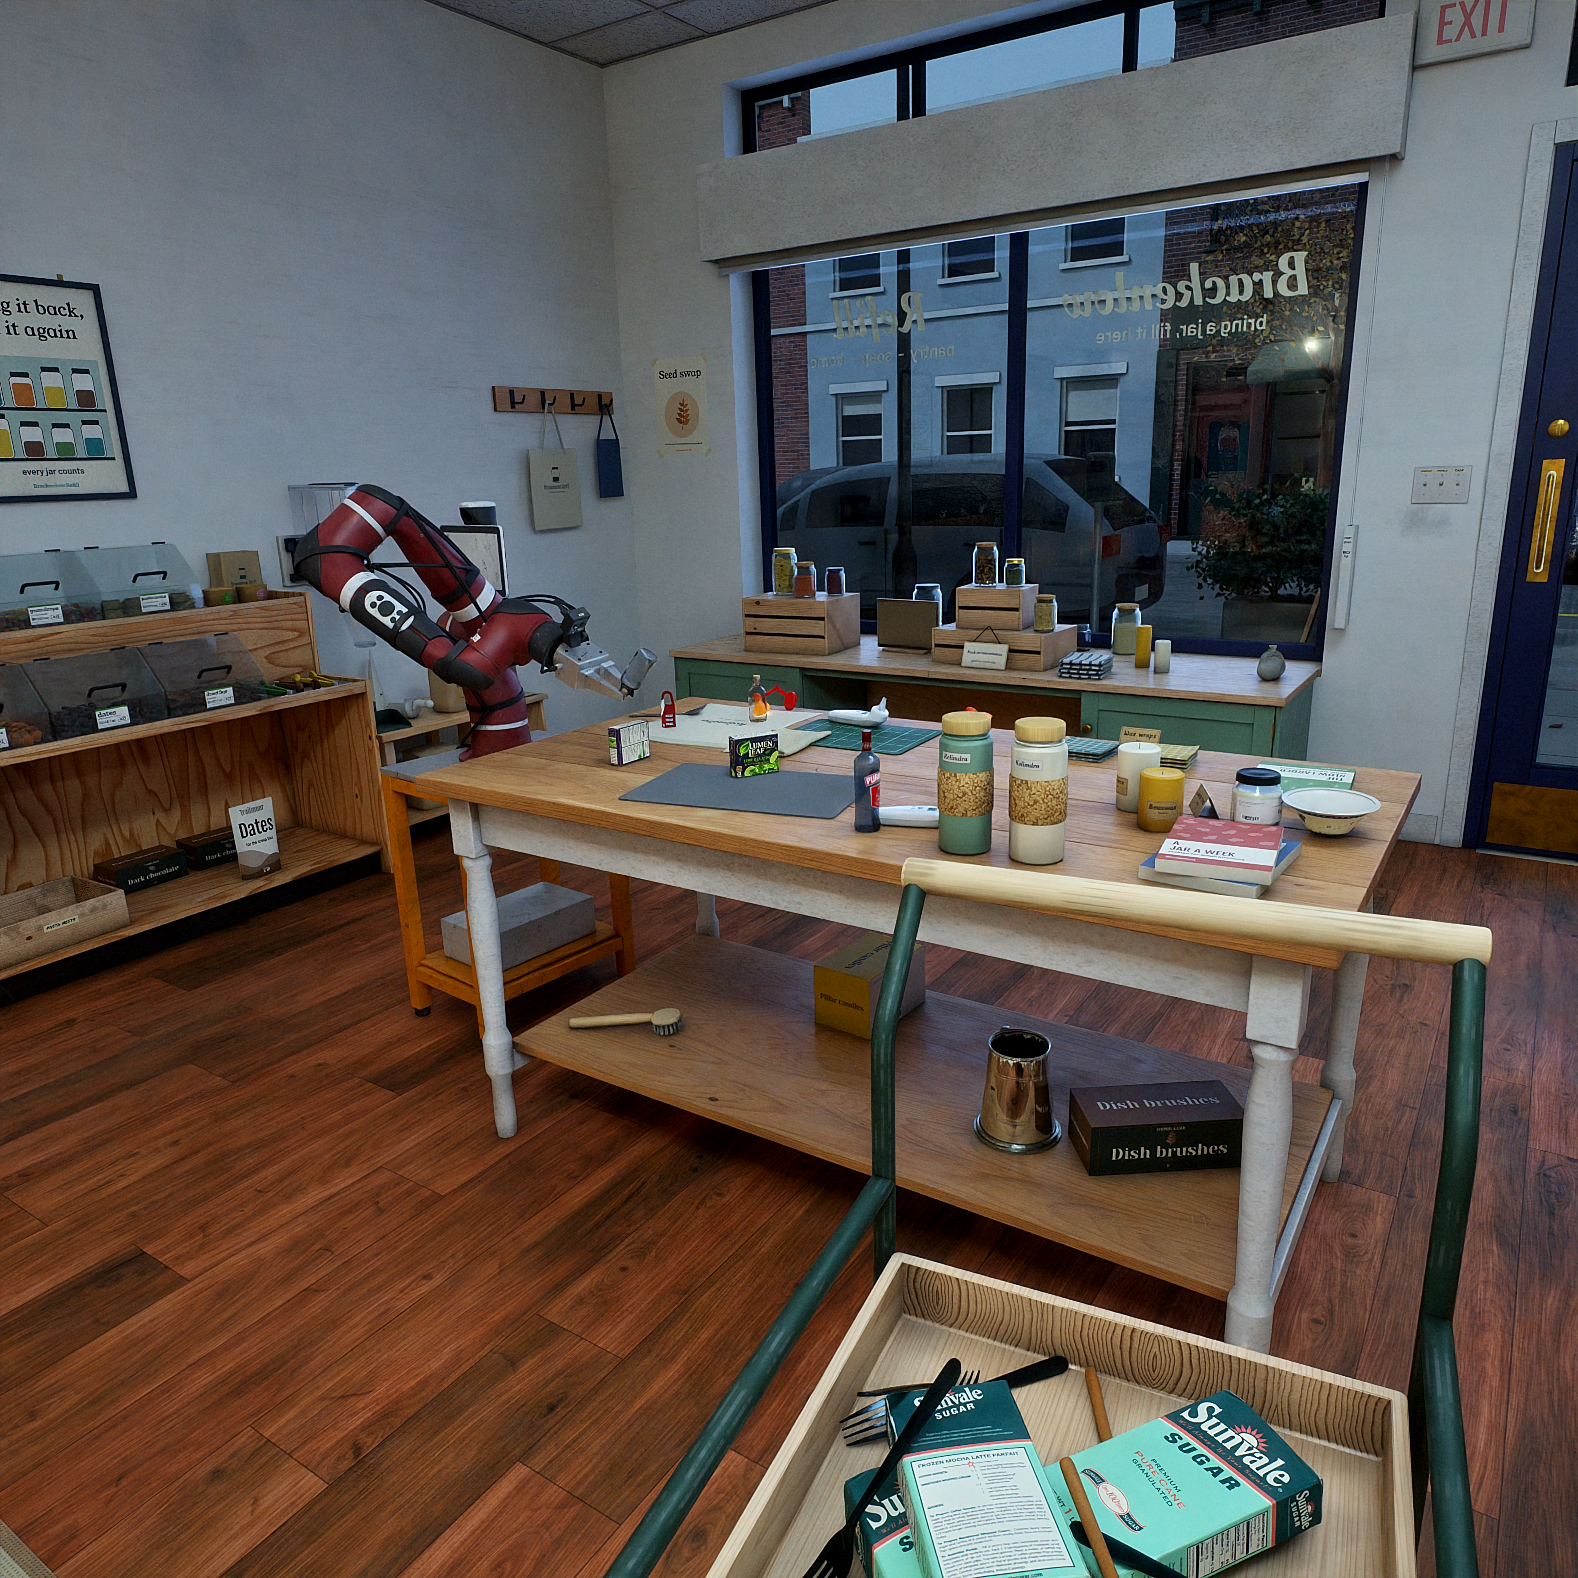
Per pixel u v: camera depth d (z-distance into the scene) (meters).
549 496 5.009
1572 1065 2.503
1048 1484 0.725
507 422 4.831
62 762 3.510
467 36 4.428
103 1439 1.639
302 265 3.984
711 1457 0.708
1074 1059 2.199
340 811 4.033
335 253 4.082
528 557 5.024
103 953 3.223
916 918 0.976
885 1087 0.953
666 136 4.928
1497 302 3.470
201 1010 2.969
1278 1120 1.423
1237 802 1.692
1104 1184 1.818
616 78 4.996
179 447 3.711
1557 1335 1.747
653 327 5.207
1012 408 4.545
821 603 4.553
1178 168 3.759
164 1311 1.890
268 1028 2.860
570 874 3.892
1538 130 3.307
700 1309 1.857
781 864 1.780
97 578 3.335
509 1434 1.626
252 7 3.730
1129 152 3.829
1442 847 3.889
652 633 5.653
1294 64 3.513
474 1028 2.826
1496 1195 2.077
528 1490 1.535
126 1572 1.437
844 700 4.873
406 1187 2.200
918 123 4.197
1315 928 0.851
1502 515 3.581
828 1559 0.754
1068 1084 2.112
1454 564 3.698
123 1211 2.154
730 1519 1.484
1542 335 3.426
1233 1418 0.812
